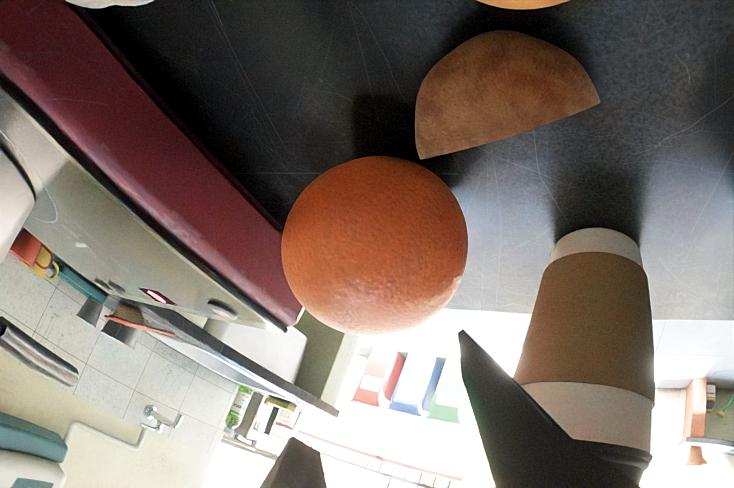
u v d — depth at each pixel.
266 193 0.232
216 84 0.166
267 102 0.167
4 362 0.811
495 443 0.052
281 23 0.130
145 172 0.156
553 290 0.156
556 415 0.120
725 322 1.518
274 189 0.225
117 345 1.129
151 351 1.233
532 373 0.138
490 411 0.058
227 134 0.195
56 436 0.873
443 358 3.195
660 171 0.126
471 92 0.097
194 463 1.346
